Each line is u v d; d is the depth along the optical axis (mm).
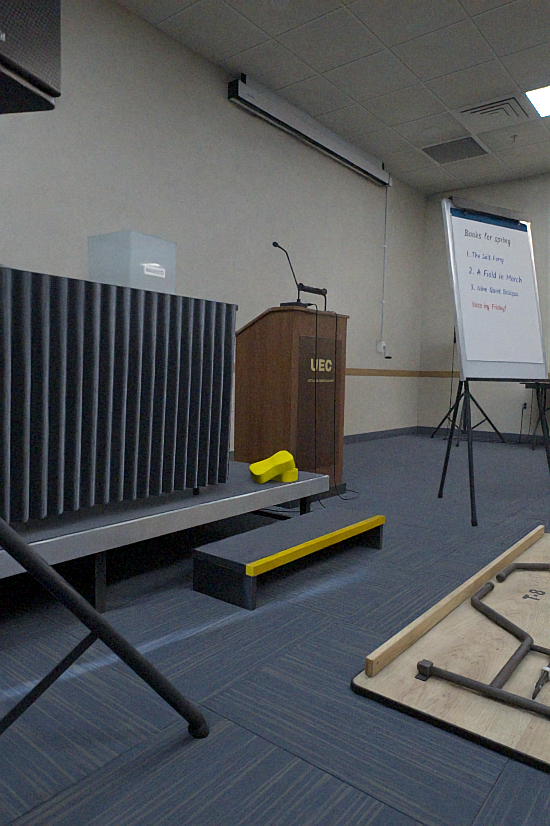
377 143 5937
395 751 1172
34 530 1666
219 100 4532
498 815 1006
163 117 4108
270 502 2353
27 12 823
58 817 981
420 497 3653
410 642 1588
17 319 1523
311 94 4929
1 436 1508
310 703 1337
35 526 1708
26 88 847
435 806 1024
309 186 5546
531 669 1477
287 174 5267
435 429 7197
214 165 4534
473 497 2980
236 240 4786
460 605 1884
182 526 1973
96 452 1775
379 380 6909
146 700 1336
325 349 3476
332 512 2582
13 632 1666
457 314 3046
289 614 1831
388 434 7176
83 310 1681
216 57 4382
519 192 6870
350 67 4484
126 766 1111
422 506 3399
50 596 1936
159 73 4056
